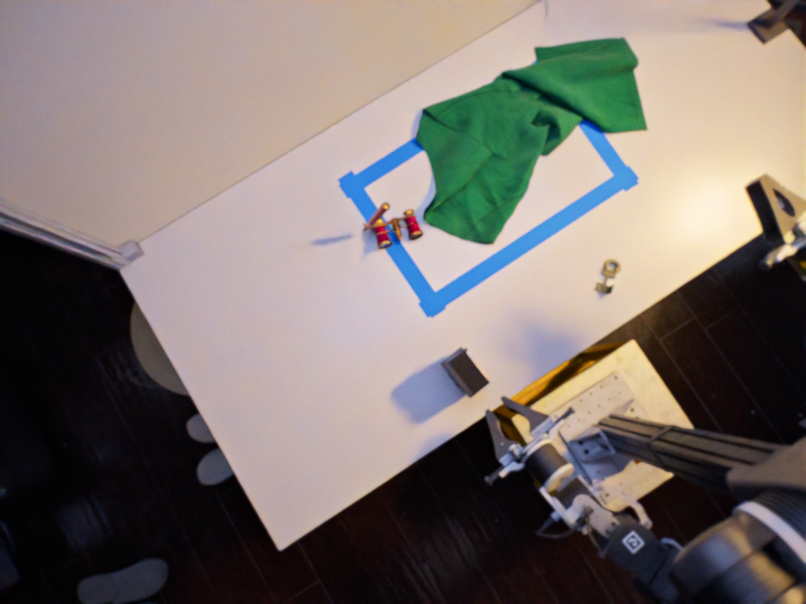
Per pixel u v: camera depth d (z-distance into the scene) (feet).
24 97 1.917
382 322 3.194
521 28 3.460
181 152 2.732
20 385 5.652
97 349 5.699
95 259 2.979
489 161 3.324
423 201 3.299
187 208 3.255
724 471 2.349
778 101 3.373
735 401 5.561
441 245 3.258
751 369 5.606
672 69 3.410
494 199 3.279
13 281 5.814
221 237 3.278
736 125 3.352
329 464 3.079
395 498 5.453
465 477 5.477
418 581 5.337
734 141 3.337
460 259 3.245
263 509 3.047
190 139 2.681
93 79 2.022
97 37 1.874
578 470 3.982
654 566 2.224
